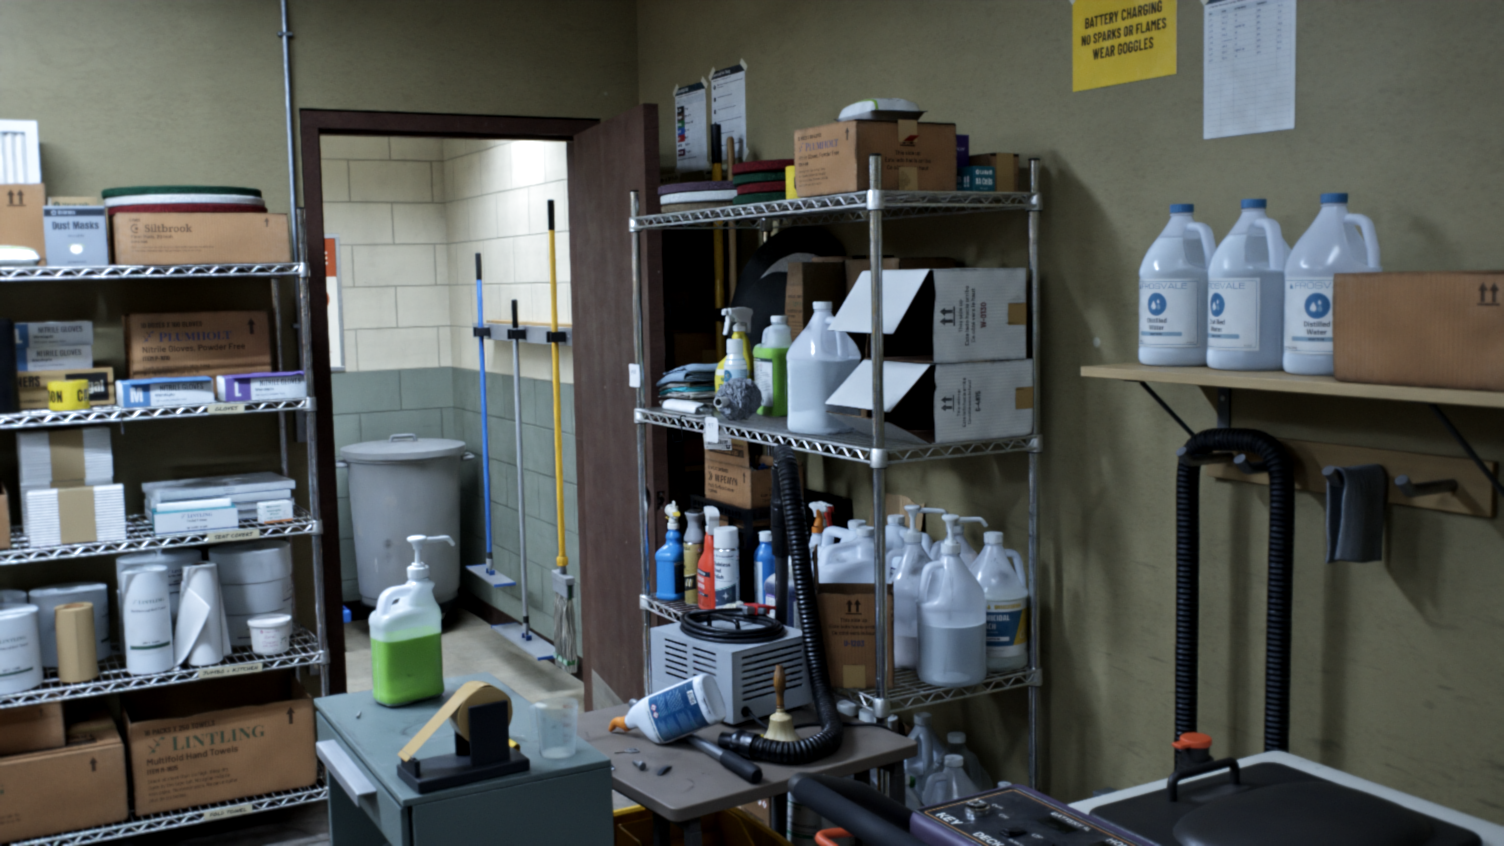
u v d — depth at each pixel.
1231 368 2.494
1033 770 3.226
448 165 6.907
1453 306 2.028
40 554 4.150
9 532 3.716
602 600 4.807
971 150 3.375
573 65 4.839
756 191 3.345
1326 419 2.540
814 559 3.071
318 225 4.467
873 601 3.058
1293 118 2.556
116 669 4.276
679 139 4.712
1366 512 2.386
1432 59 2.308
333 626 4.586
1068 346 3.124
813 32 3.949
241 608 4.167
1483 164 2.243
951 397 3.021
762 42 4.197
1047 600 3.242
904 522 3.693
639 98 4.963
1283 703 2.552
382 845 2.948
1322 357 2.456
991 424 3.079
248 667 3.989
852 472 3.924
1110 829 1.653
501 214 6.286
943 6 3.431
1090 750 3.147
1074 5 3.031
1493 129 2.224
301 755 4.126
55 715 3.853
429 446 6.516
